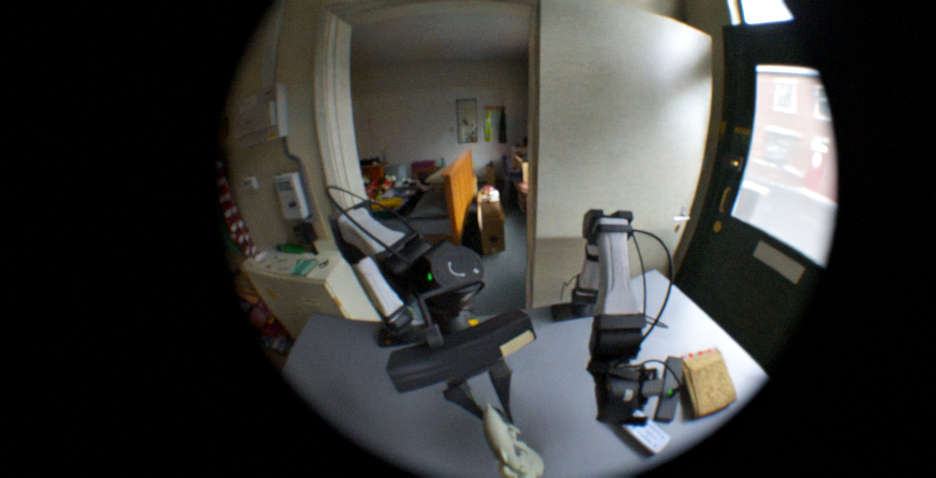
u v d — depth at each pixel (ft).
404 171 12.290
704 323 1.462
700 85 2.258
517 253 7.095
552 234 2.986
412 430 0.676
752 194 2.050
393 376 0.280
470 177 10.252
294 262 1.886
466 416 0.897
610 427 0.769
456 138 13.914
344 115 2.207
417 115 12.693
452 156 14.249
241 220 1.512
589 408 0.960
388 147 12.805
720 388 0.674
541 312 1.974
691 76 2.221
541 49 2.154
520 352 1.512
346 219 0.944
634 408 0.476
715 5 1.843
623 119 2.448
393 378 0.277
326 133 1.885
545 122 2.451
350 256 1.031
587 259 1.518
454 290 0.537
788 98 1.228
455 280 0.567
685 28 1.975
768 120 1.651
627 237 1.192
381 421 0.652
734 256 2.284
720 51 2.139
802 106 1.022
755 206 1.992
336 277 2.086
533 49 2.406
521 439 0.749
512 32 8.316
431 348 0.375
